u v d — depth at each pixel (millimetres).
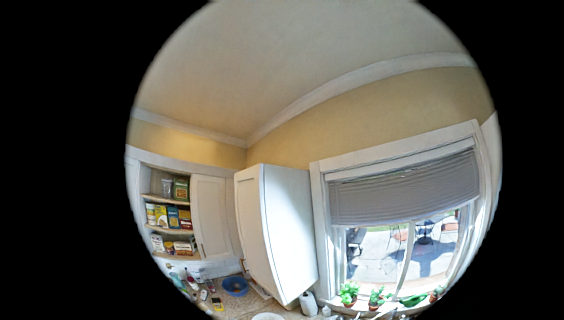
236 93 571
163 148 393
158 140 331
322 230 522
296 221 474
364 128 511
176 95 301
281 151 855
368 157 465
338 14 186
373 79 496
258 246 357
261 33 247
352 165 505
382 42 288
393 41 257
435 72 245
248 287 429
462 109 165
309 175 645
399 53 316
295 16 196
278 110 851
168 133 444
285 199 460
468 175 154
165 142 415
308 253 465
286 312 255
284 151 832
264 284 309
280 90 647
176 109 403
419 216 303
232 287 369
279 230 385
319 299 360
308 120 744
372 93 503
